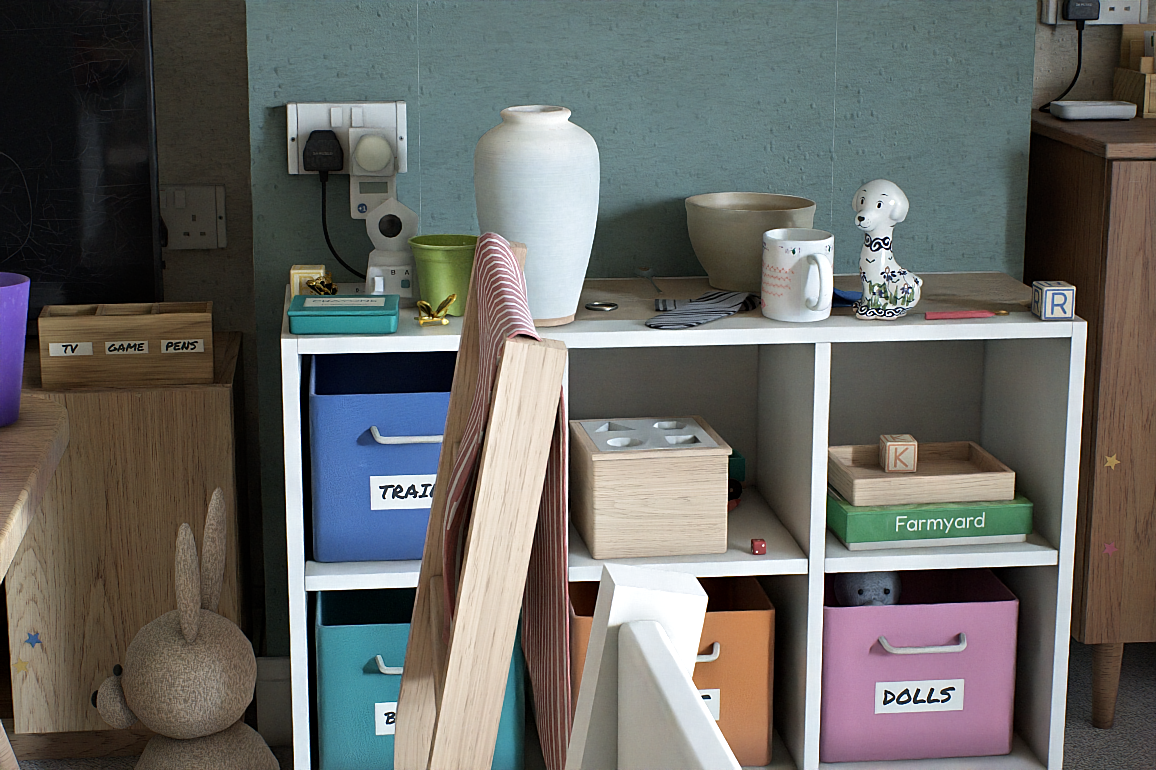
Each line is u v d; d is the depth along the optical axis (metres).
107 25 2.727
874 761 2.604
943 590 2.834
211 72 2.922
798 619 2.553
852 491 2.522
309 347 2.358
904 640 2.568
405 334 2.377
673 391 2.759
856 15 2.705
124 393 2.638
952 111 2.748
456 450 1.496
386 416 2.432
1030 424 2.613
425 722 1.566
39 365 2.771
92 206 2.776
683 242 2.745
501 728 2.533
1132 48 2.979
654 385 2.754
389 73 2.654
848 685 2.573
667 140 2.713
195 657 1.343
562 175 2.351
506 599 1.193
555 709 1.266
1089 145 2.693
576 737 0.780
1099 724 2.882
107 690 1.376
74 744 2.773
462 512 1.299
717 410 2.772
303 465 2.549
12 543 1.253
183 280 2.982
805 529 2.502
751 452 2.790
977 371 2.801
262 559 3.086
